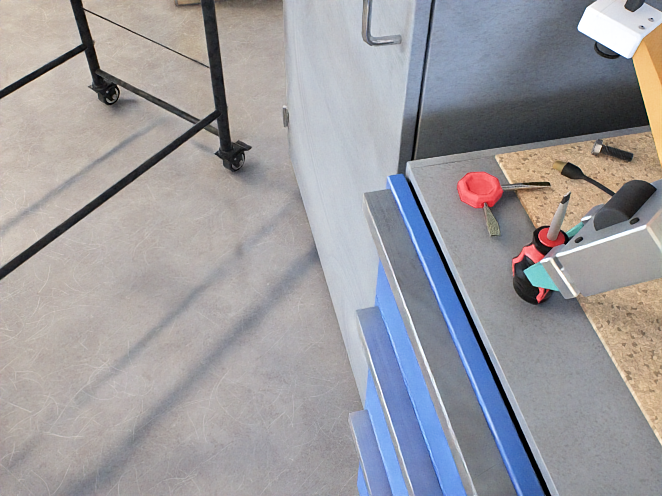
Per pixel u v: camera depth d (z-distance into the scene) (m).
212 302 1.596
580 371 0.537
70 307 1.581
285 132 1.996
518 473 0.496
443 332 0.579
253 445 1.368
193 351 1.508
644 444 0.498
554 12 0.727
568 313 0.573
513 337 0.556
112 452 1.355
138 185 1.845
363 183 1.035
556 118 0.840
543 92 0.805
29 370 1.472
